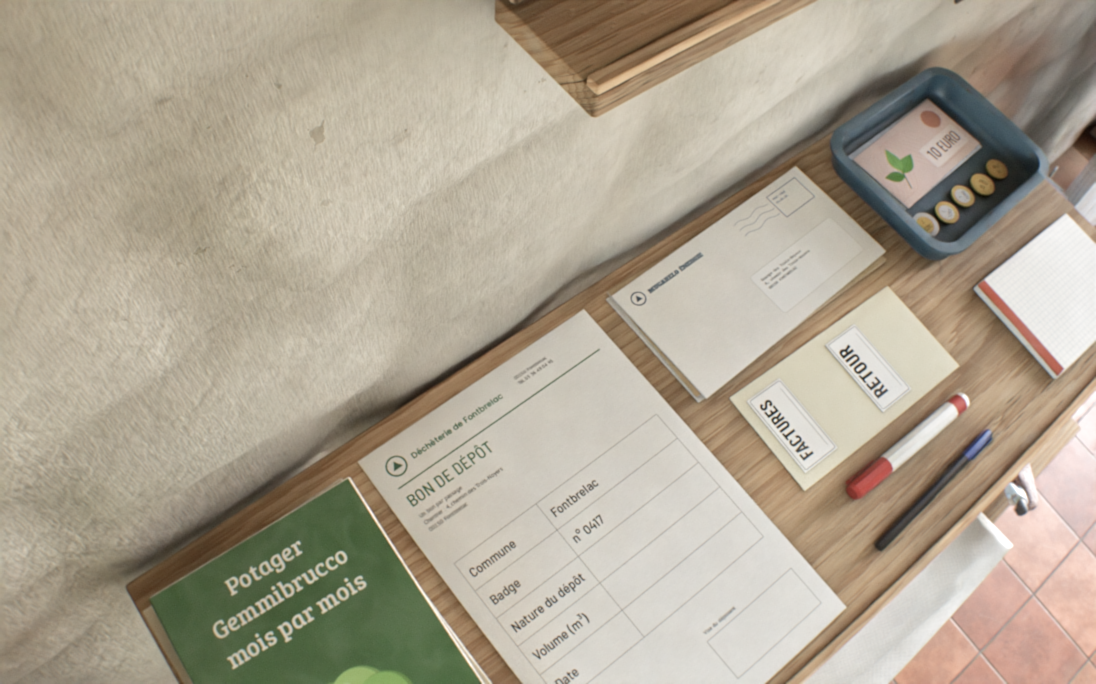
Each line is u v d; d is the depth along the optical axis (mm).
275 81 381
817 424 700
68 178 350
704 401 706
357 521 602
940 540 657
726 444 690
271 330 518
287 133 403
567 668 605
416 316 632
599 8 410
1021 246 798
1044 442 700
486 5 422
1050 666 1498
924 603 1084
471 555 638
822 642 623
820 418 704
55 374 417
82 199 363
